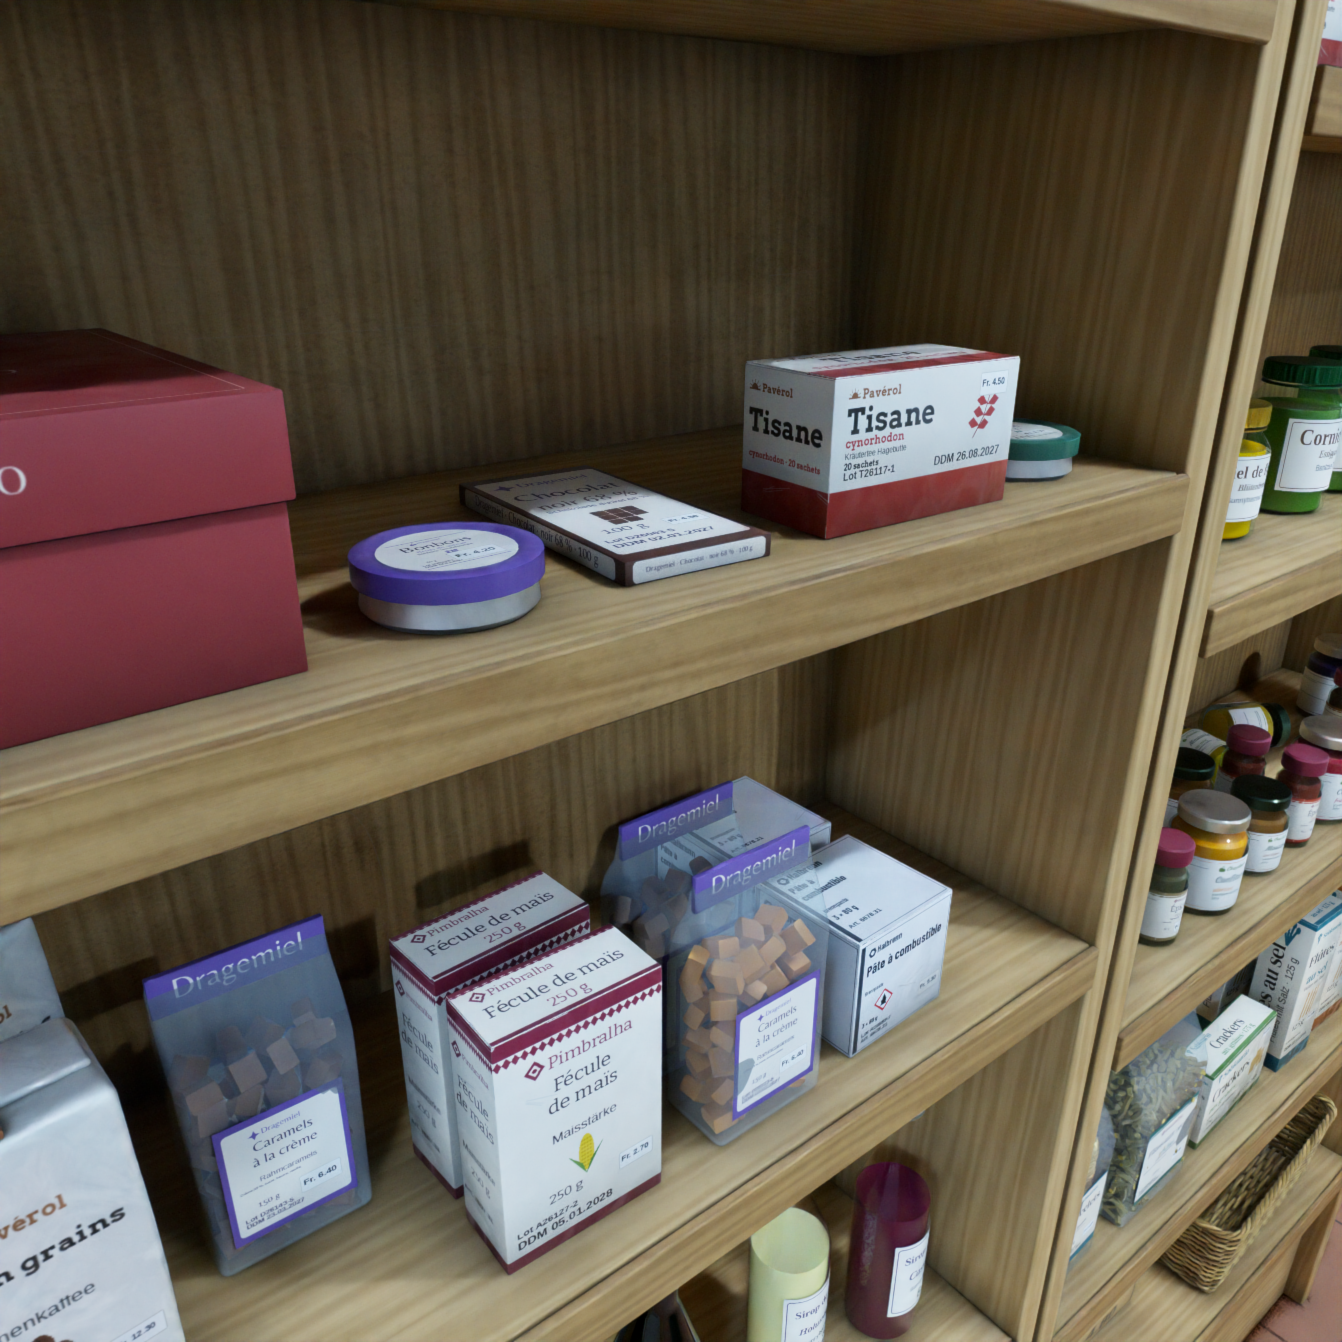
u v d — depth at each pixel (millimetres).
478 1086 515
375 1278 547
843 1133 639
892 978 690
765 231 743
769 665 472
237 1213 533
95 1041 624
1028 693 786
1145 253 645
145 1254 425
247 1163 527
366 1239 567
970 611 809
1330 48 684
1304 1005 1316
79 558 323
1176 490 648
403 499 590
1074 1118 874
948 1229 997
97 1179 402
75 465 313
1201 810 1006
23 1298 394
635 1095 563
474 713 384
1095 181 657
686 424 753
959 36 649
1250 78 578
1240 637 773
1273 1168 1645
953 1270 1005
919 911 689
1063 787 783
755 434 549
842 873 724
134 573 334
